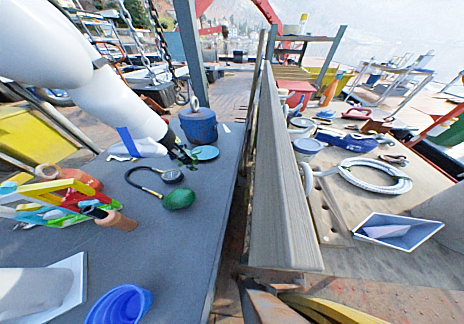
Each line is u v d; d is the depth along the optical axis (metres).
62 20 0.121
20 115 1.357
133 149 0.236
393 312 0.785
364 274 0.292
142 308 0.225
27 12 0.092
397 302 0.816
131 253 0.343
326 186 0.412
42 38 0.100
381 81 5.743
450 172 1.870
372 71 7.008
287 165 0.143
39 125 1.486
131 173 0.546
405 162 0.536
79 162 1.670
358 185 0.460
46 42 0.102
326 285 0.867
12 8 0.088
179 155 0.321
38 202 0.297
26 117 1.394
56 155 1.648
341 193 0.449
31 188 0.273
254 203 0.363
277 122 0.219
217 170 0.568
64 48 0.110
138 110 0.207
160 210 0.431
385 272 0.296
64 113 2.722
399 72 2.954
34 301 0.232
